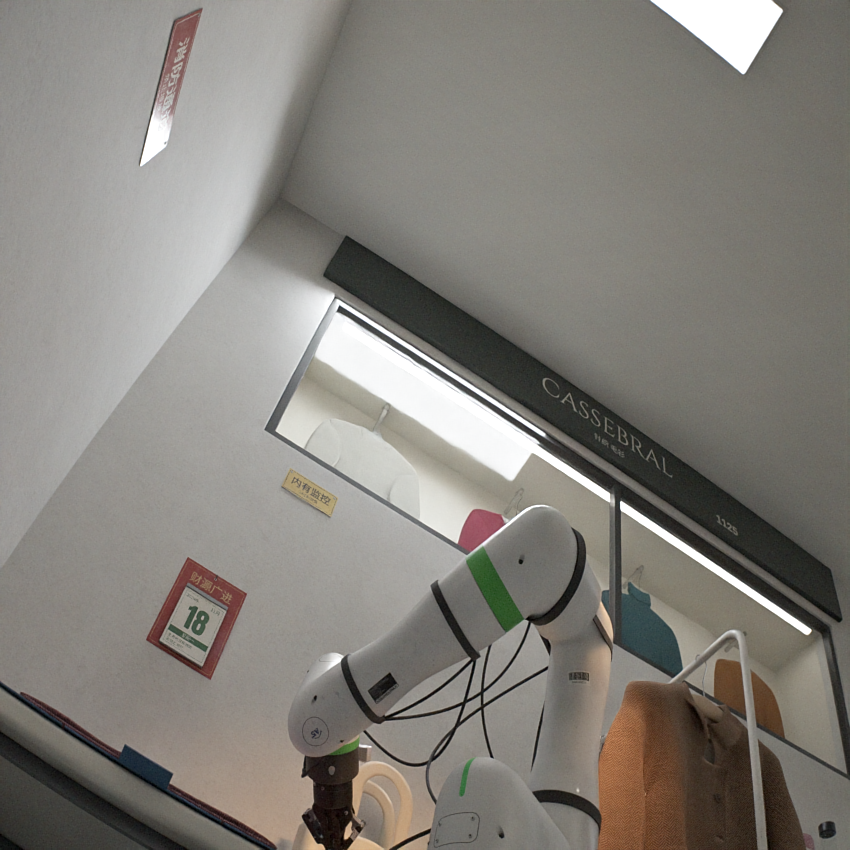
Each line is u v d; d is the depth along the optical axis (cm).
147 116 139.9
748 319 301.6
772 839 135.7
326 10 241.4
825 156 256.0
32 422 151.4
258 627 192.9
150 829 96.0
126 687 165.8
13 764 99.9
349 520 230.7
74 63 101.8
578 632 111.2
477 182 302.7
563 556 106.8
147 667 171.4
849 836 242.4
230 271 279.2
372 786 174.3
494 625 107.5
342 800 125.4
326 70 292.1
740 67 247.0
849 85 239.0
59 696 156.4
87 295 152.7
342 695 109.9
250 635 190.3
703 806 133.6
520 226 308.2
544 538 106.7
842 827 243.8
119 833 101.8
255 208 286.7
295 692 186.1
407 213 318.1
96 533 186.7
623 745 135.8
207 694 174.6
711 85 255.9
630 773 130.7
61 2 89.9
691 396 329.0
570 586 107.8
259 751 171.7
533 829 77.8
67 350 154.8
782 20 235.1
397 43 279.3
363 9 275.0
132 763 96.1
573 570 108.0
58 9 90.1
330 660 126.5
